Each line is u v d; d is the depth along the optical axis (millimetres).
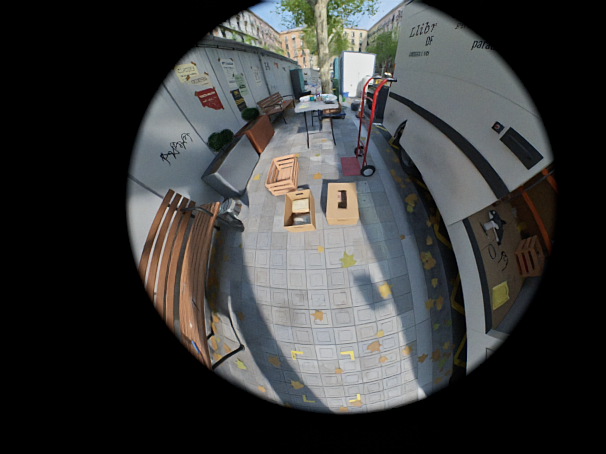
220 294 627
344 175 1475
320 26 1177
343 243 1047
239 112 1385
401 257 960
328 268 927
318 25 1138
